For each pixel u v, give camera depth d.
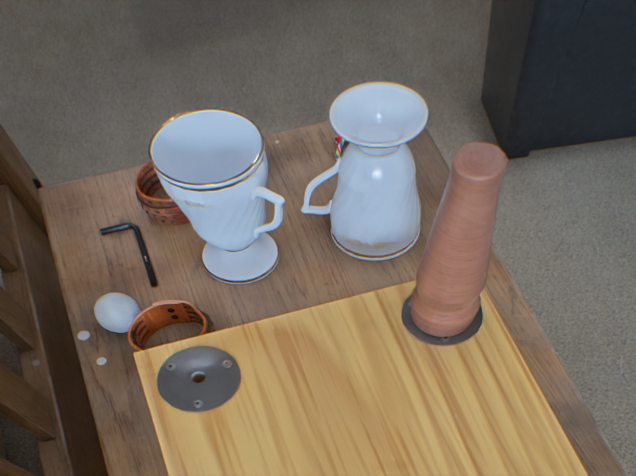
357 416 0.424
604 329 1.048
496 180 0.306
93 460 0.656
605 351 1.033
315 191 0.583
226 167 0.491
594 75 1.037
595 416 0.990
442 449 0.414
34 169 1.204
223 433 0.421
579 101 1.088
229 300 0.541
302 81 1.275
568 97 1.075
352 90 0.450
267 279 0.548
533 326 0.525
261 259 0.542
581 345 1.038
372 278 0.546
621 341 1.039
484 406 0.424
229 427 0.423
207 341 0.448
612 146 1.194
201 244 0.563
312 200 0.579
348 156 0.474
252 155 0.468
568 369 1.022
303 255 0.556
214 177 0.498
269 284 0.546
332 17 1.343
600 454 0.482
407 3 1.354
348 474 0.409
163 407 0.429
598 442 0.485
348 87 1.266
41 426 0.567
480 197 0.315
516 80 1.029
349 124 0.452
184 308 0.511
